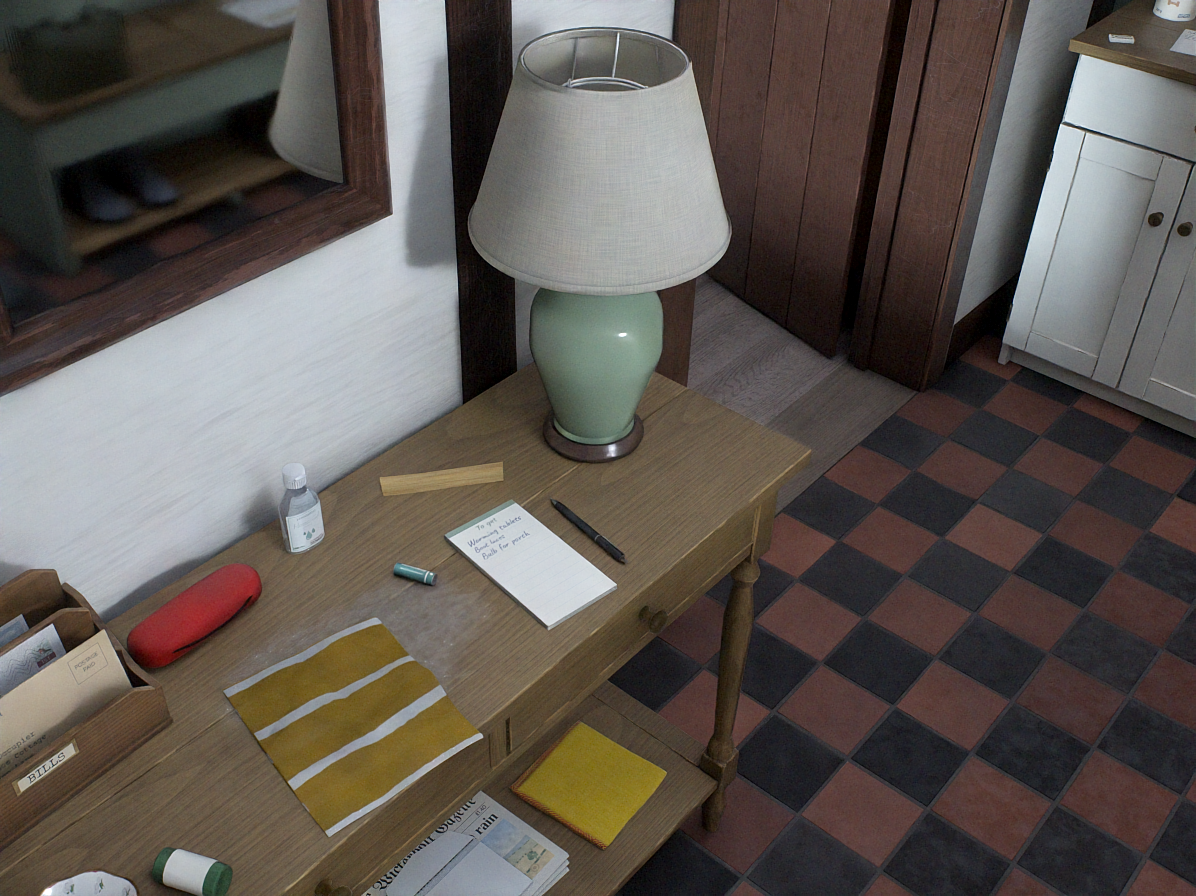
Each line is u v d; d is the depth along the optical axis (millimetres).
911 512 2813
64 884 1124
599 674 1526
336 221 1400
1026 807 2209
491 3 1460
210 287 1303
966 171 2803
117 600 1415
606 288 1370
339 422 1572
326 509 1552
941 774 2260
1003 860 2125
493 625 1408
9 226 1119
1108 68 2731
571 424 1613
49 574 1261
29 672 1220
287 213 1351
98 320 1224
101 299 1216
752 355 3282
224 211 1293
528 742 1461
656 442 1671
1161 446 3023
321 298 1458
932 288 3000
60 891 1122
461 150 1525
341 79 1327
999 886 2088
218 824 1199
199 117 1220
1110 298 2981
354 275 1483
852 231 3042
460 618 1415
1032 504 2843
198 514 1454
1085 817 2195
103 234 1196
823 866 2108
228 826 1198
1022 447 3005
